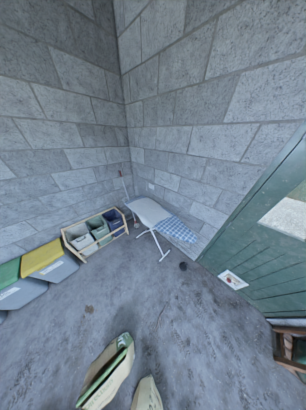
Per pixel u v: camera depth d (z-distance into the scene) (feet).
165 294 4.156
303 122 1.588
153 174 4.564
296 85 1.464
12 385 2.576
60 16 2.282
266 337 3.333
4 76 2.164
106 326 3.415
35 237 3.944
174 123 2.922
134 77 3.179
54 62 2.495
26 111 2.539
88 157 3.938
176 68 2.347
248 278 3.544
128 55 3.009
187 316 3.666
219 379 2.727
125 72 3.330
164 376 2.736
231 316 3.702
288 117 1.618
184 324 3.507
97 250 5.333
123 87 3.646
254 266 3.199
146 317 3.614
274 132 1.775
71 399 2.463
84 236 4.300
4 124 2.415
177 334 3.325
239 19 1.550
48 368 2.776
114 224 5.330
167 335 3.302
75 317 3.559
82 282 4.400
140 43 2.649
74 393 2.521
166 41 2.263
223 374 2.786
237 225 3.002
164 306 3.862
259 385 2.678
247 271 3.453
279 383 2.708
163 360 2.931
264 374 2.806
